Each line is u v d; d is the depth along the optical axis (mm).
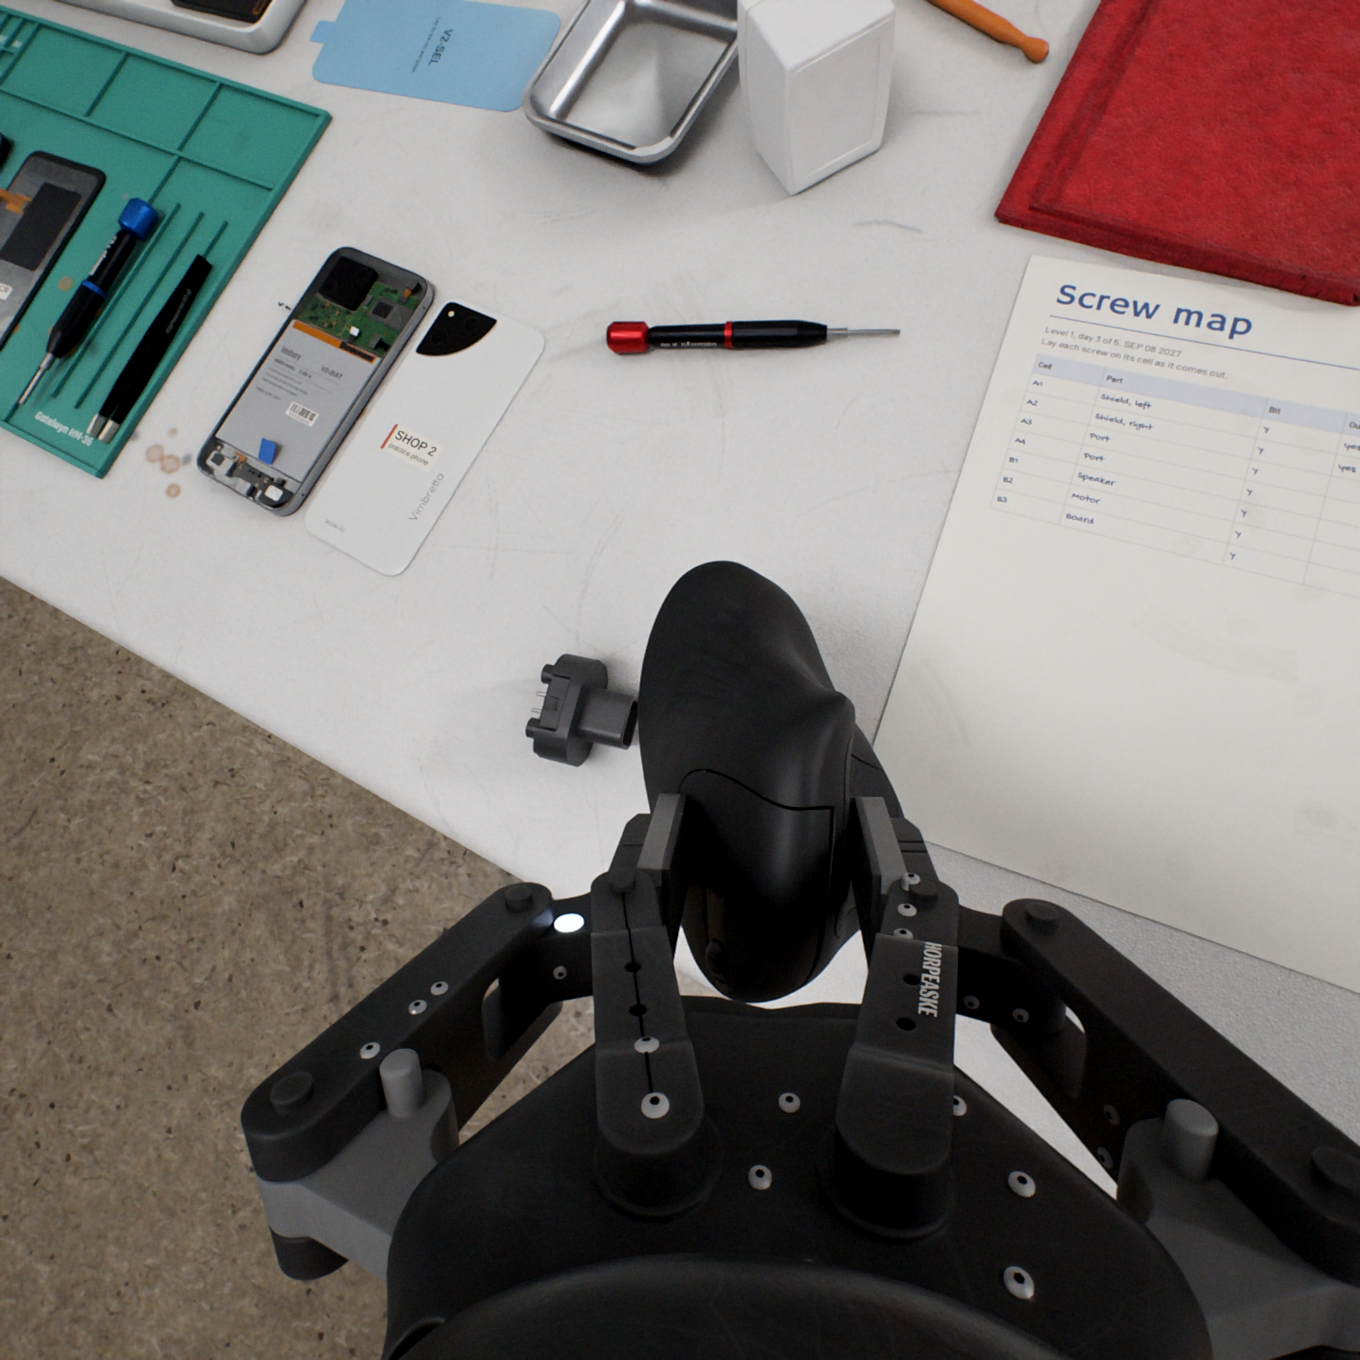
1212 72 342
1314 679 292
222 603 391
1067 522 321
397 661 366
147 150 467
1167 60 346
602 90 413
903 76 382
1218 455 315
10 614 1356
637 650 345
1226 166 332
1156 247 335
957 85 375
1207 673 299
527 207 408
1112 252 343
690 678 205
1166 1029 100
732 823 166
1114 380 330
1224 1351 76
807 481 347
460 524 375
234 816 1192
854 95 339
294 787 1183
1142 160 339
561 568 360
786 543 342
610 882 137
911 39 386
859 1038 94
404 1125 99
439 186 422
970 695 314
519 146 418
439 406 390
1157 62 347
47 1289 1091
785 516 345
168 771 1230
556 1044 1032
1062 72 366
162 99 474
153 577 403
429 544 376
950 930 122
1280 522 306
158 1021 1144
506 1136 89
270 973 1127
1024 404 335
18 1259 1108
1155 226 332
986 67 374
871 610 329
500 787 343
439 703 357
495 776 345
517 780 342
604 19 414
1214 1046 97
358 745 360
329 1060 100
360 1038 104
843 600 332
